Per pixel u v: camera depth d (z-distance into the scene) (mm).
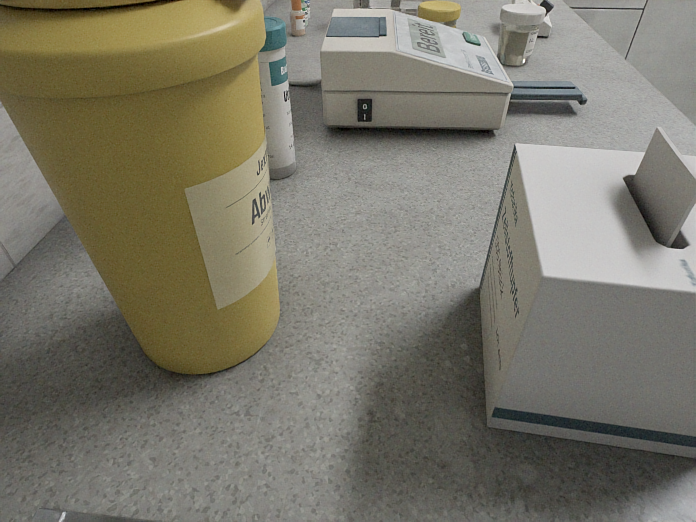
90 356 282
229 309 244
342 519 211
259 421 249
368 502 217
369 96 478
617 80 625
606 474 226
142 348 276
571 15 885
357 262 346
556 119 533
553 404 222
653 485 222
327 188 425
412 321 302
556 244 187
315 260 348
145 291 221
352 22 523
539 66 669
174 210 192
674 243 197
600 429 229
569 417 227
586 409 220
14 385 267
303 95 593
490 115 485
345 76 466
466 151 476
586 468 228
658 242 195
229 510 215
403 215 391
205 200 196
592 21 1846
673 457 232
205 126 178
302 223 384
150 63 150
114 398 260
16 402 258
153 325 240
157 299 224
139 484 224
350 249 358
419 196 413
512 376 214
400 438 241
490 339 261
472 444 238
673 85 1971
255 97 201
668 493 219
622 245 186
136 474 227
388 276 334
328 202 407
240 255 228
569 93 531
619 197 212
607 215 202
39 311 311
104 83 149
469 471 227
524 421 235
